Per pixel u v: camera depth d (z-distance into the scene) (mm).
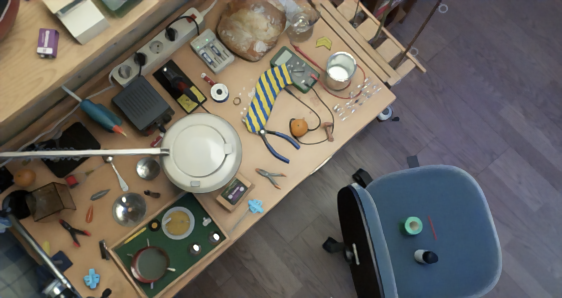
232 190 1376
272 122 1459
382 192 1714
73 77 1387
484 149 2194
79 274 1394
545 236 2137
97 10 904
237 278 2111
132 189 1430
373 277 1304
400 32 2279
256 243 2134
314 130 1455
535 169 2181
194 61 1489
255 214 1417
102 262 1399
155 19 1441
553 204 2157
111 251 1383
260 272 2115
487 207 1730
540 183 2171
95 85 1456
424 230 1698
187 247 1397
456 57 2259
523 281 2109
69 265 1387
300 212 2154
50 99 1397
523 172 2178
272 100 1461
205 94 1473
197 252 1387
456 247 1684
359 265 1419
